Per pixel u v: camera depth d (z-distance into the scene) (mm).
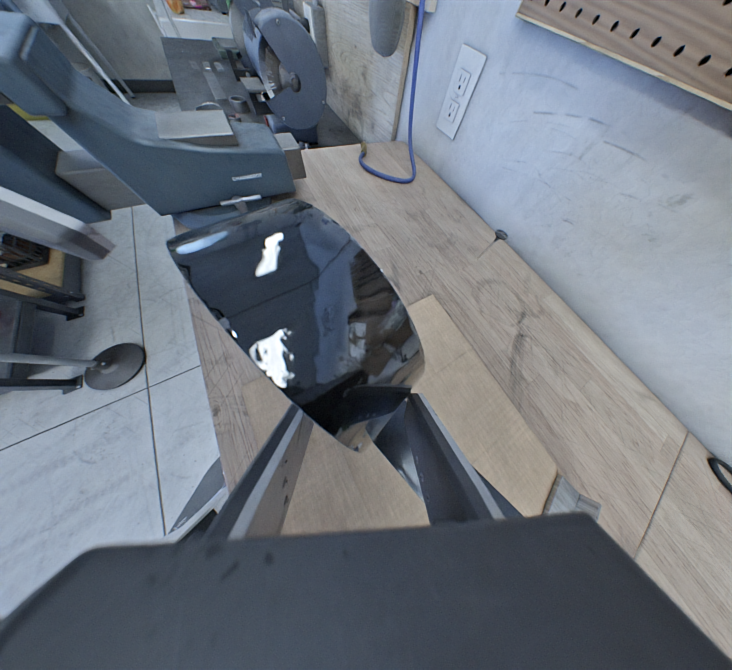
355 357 55
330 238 60
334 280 55
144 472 758
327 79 678
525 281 342
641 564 186
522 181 318
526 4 221
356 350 55
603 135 226
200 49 810
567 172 267
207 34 902
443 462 54
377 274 62
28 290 891
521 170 313
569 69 227
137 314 1014
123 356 893
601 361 291
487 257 353
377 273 62
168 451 798
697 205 193
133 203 235
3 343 710
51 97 140
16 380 684
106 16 1574
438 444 60
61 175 189
